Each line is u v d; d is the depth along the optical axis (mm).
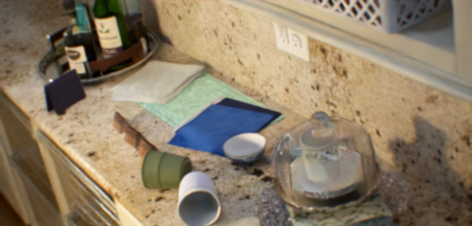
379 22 1060
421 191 1595
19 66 2497
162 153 1737
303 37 1784
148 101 2121
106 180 1833
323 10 1140
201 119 1985
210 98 2081
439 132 1519
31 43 2648
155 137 1965
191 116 2012
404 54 1045
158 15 2413
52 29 2724
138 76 2268
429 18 1065
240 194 1698
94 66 2248
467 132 1448
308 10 1195
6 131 2957
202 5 2145
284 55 1894
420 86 1514
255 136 1828
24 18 2876
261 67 2010
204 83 2160
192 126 1963
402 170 1670
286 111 1966
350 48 1119
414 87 1531
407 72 1033
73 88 2189
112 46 2292
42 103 2237
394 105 1609
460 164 1501
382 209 1507
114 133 2017
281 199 1538
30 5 2990
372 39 1092
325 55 1749
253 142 1832
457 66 966
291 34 1820
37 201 3122
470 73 950
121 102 2157
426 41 1008
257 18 1931
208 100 2074
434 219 1511
